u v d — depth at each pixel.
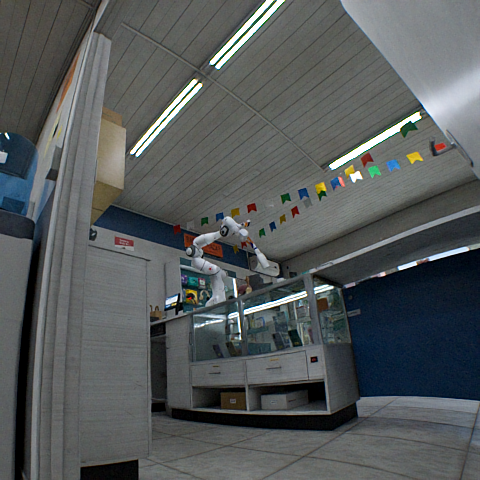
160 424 2.102
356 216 4.261
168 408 2.608
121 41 1.918
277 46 1.888
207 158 3.185
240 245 5.323
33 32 1.792
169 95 2.407
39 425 0.629
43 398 0.655
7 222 0.967
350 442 1.022
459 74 0.481
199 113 2.592
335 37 1.765
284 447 1.126
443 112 0.683
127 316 1.081
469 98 0.496
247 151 3.053
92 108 1.112
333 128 2.616
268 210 4.185
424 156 2.854
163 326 2.802
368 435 1.075
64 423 0.659
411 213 3.855
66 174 0.930
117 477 0.845
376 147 2.790
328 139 2.770
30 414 0.738
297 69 2.054
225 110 2.544
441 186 3.383
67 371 0.715
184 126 2.752
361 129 2.576
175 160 3.225
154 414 2.707
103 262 1.105
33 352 0.816
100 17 1.285
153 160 3.224
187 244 4.612
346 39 1.772
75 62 1.731
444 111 0.671
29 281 1.119
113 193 1.358
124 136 1.473
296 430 1.418
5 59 1.968
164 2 1.640
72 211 0.881
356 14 1.009
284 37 1.813
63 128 1.262
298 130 2.702
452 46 0.449
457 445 0.883
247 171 3.373
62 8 1.651
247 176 3.463
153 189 3.737
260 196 3.855
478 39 0.371
